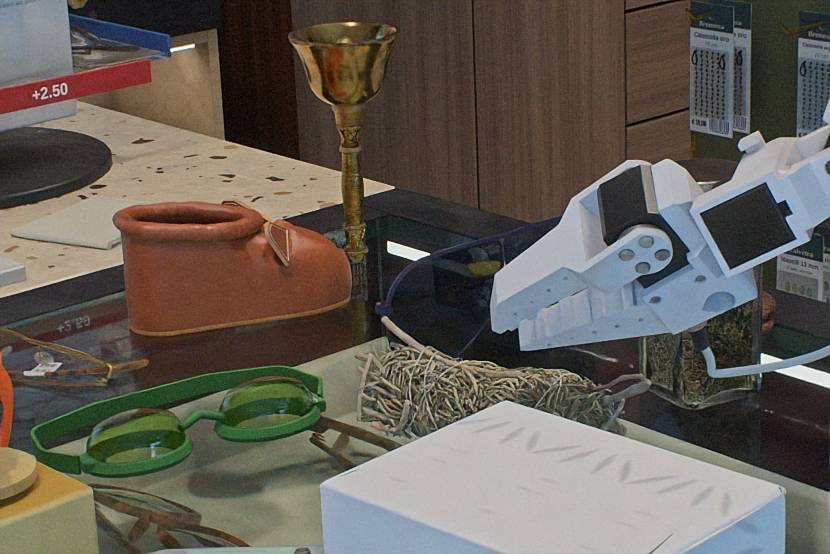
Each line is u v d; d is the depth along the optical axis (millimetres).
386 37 1110
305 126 3136
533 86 3456
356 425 1242
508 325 821
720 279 791
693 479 591
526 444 621
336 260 1087
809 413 1071
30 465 792
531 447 618
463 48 3326
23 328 1099
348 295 1099
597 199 807
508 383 877
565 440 622
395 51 3227
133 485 1157
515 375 873
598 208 810
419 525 573
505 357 1248
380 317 1305
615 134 3623
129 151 1436
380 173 3262
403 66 3246
